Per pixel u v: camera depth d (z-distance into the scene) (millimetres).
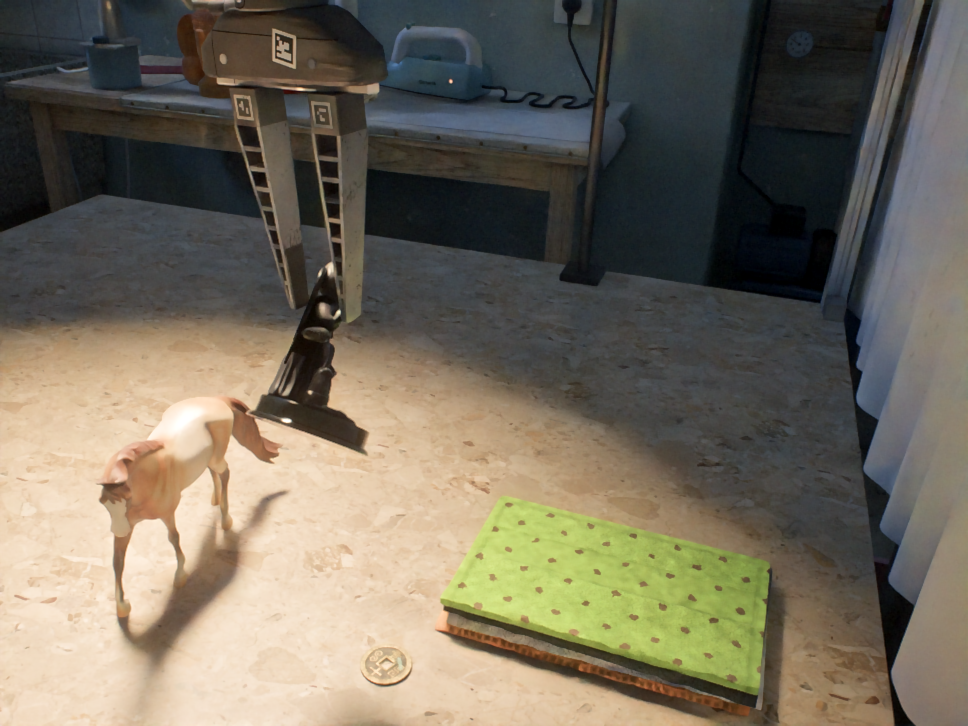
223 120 1734
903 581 703
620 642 606
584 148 1537
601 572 675
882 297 1018
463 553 731
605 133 1636
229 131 1786
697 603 649
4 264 1264
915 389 790
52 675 599
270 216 551
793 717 592
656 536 718
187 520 755
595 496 811
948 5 942
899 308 913
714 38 1855
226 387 967
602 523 731
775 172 2478
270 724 570
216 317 1130
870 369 965
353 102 483
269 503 782
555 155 1554
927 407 717
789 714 594
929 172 865
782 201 2507
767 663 635
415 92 1909
